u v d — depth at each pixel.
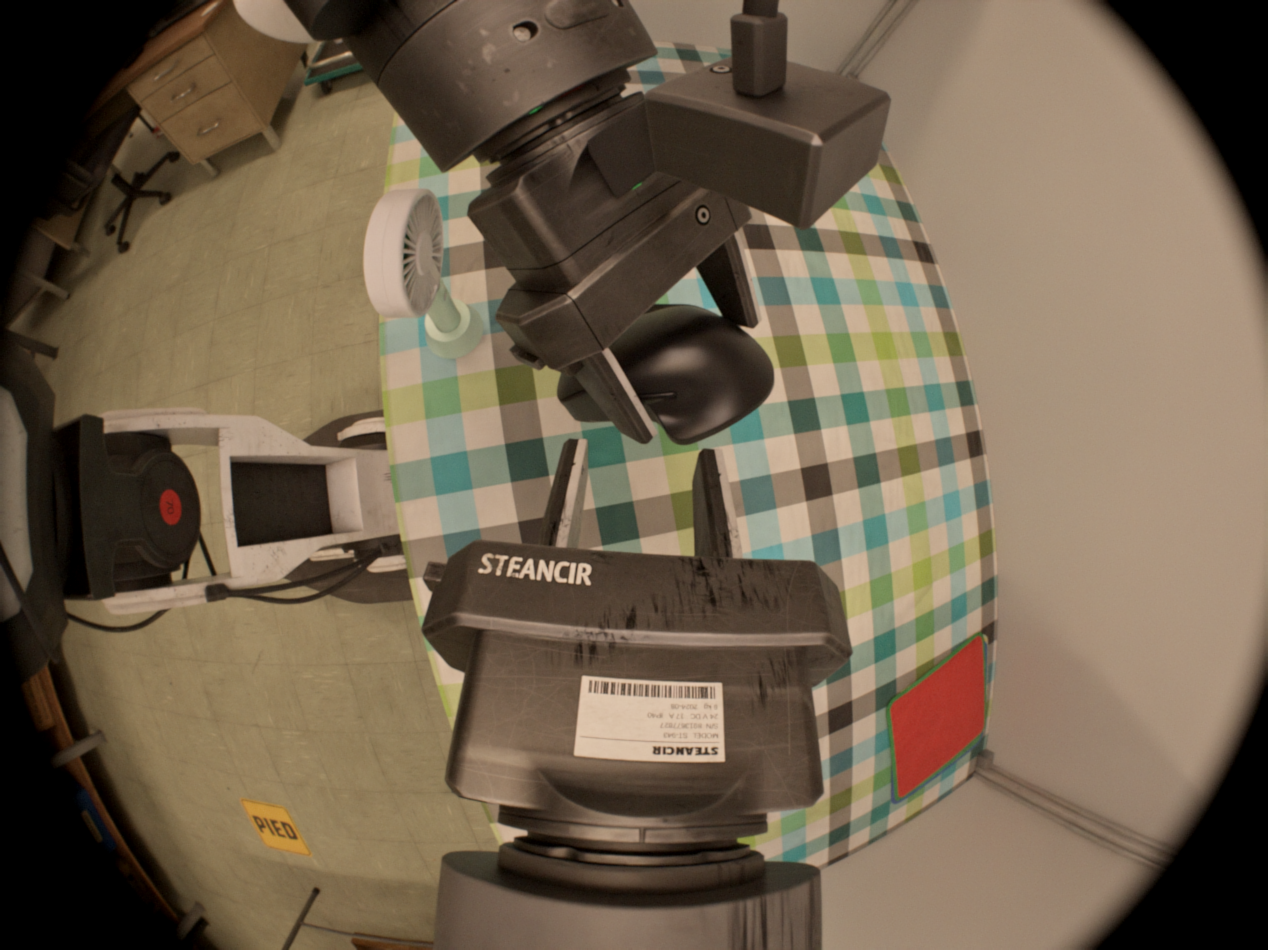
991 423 0.557
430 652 0.417
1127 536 0.327
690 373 0.193
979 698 0.550
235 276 0.982
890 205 0.575
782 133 0.061
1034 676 0.477
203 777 0.814
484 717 0.080
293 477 0.387
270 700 0.937
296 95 1.021
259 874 0.797
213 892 0.678
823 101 0.063
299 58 0.882
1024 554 0.513
